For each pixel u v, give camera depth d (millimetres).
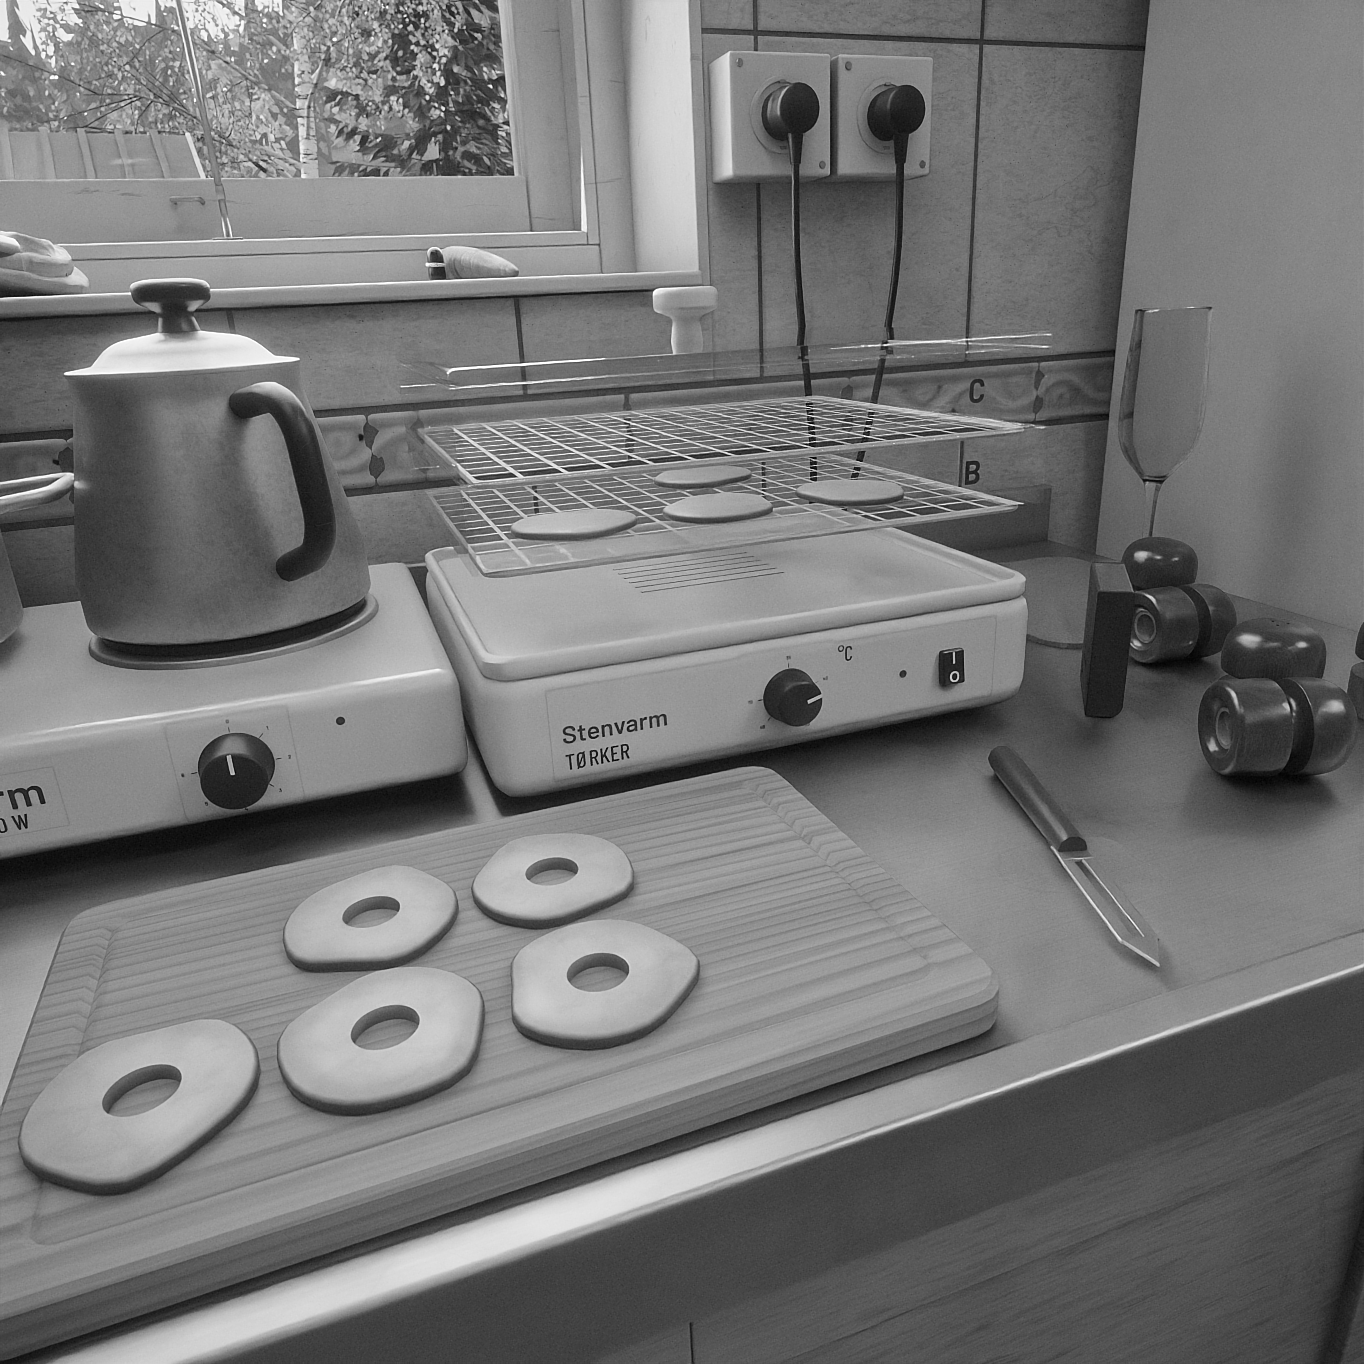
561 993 340
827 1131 304
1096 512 1036
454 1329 270
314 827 509
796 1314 355
